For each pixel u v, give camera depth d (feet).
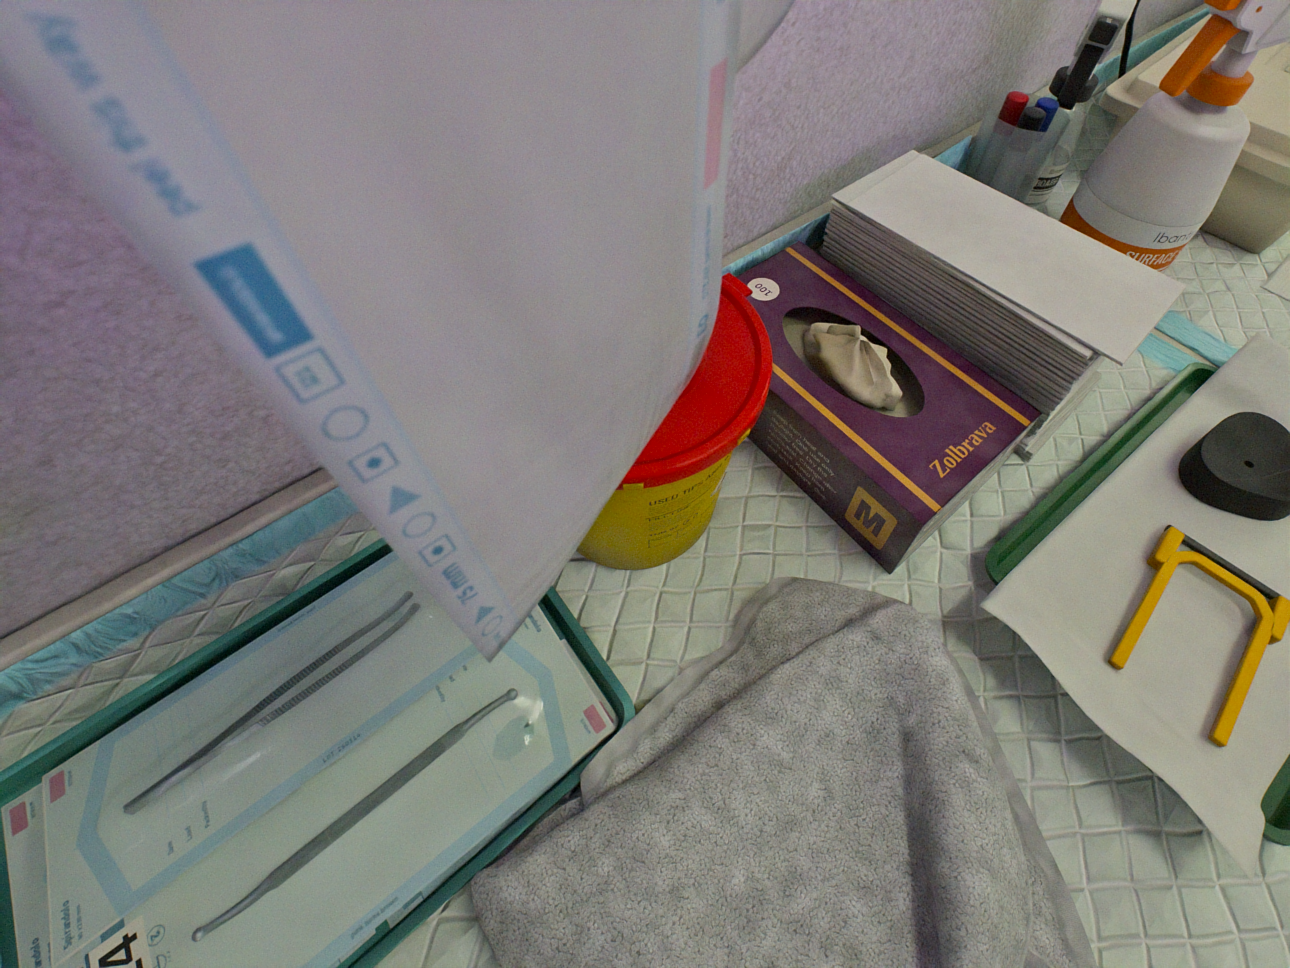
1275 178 1.870
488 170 0.230
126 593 1.111
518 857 0.966
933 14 1.643
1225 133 1.564
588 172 0.265
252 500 1.224
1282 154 1.871
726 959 0.881
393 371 0.256
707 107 0.308
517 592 0.443
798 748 1.044
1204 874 1.071
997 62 2.014
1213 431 1.519
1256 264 2.060
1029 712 1.218
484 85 0.210
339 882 1.004
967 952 0.844
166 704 1.164
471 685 1.185
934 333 1.586
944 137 2.101
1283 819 1.103
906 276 1.562
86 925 0.958
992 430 1.346
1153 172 1.657
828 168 1.777
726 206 1.592
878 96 1.715
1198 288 1.981
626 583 1.356
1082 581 1.371
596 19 0.226
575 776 1.090
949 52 1.802
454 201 0.228
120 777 1.088
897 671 1.083
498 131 0.223
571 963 0.883
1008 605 1.239
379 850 1.030
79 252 0.809
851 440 1.322
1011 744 1.184
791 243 1.746
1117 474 1.535
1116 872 1.069
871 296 1.592
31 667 1.072
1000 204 1.598
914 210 1.574
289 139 0.182
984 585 1.372
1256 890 1.059
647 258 0.335
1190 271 2.030
